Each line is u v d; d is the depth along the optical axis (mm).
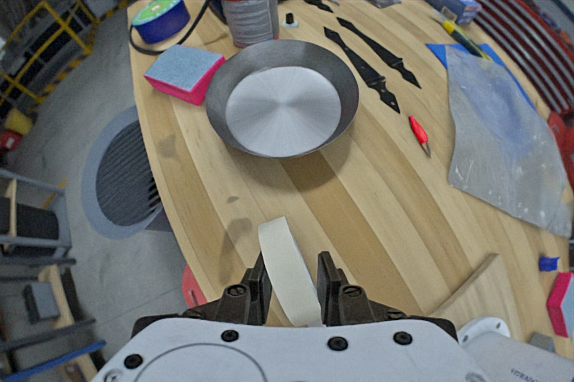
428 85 226
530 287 142
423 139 194
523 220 169
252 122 200
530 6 461
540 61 575
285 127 198
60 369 541
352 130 207
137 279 979
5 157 1387
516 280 148
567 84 464
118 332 865
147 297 949
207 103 176
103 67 1574
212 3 260
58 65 2109
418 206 183
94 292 937
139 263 1008
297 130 196
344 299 74
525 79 245
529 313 130
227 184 195
